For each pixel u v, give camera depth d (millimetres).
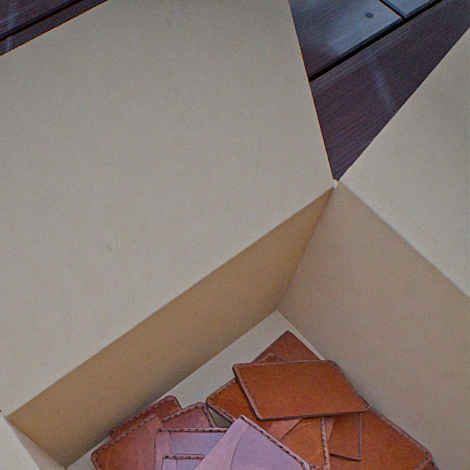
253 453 333
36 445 303
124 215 241
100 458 374
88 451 401
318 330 412
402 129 268
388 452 384
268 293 385
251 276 326
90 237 237
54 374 251
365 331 360
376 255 304
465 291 266
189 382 422
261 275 338
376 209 282
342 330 383
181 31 226
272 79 254
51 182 221
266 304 407
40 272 231
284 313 441
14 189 215
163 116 234
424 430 376
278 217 284
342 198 298
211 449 338
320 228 331
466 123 252
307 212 301
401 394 371
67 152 220
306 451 347
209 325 350
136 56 220
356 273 329
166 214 251
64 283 238
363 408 380
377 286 320
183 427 367
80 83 213
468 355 292
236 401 367
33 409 262
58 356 249
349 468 373
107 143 227
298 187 284
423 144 264
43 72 205
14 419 256
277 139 267
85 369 266
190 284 271
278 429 355
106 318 255
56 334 245
